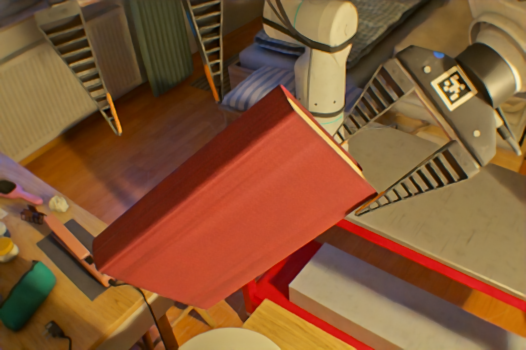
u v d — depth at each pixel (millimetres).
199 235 389
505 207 1044
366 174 1171
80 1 353
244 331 617
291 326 861
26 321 1031
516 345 1337
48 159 2823
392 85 423
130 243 375
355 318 1477
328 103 1108
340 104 1135
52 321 997
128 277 404
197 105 3155
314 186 386
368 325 1453
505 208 1041
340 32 974
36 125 2649
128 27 3084
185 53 3287
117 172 2664
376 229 1030
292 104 353
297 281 1609
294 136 339
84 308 1062
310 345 827
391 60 407
